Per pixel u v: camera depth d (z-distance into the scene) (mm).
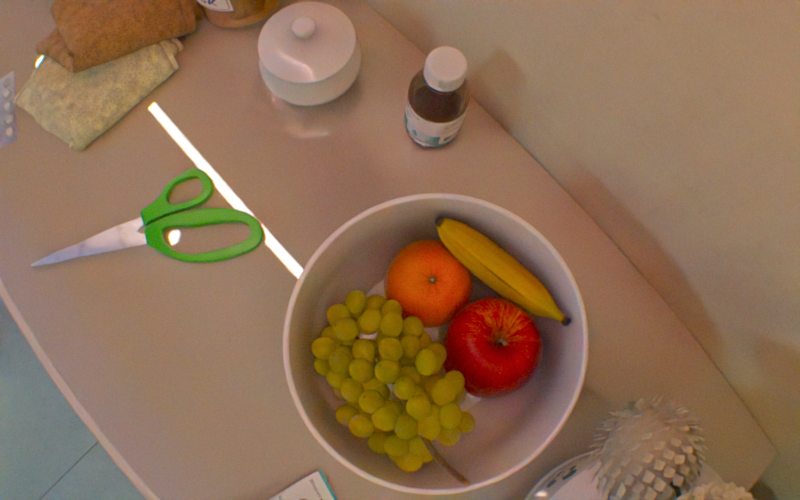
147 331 484
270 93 518
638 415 289
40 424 1314
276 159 507
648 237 435
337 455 366
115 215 500
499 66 434
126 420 471
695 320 459
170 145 511
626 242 476
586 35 316
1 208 503
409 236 457
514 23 370
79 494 1284
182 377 477
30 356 1343
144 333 483
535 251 405
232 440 469
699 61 250
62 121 480
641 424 293
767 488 545
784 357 356
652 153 350
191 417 472
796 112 211
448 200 396
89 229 499
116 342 482
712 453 461
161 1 490
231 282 490
